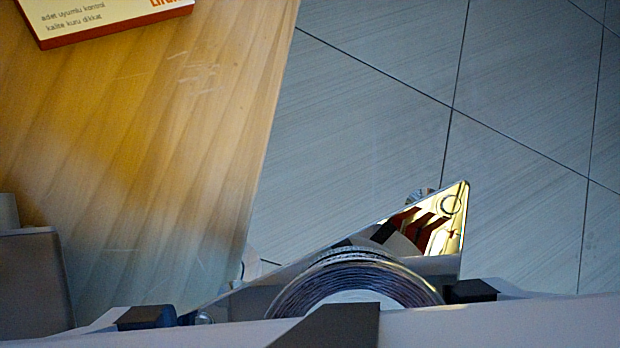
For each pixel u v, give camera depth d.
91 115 0.195
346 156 1.276
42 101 0.188
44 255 0.158
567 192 1.631
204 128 0.214
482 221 1.459
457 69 1.466
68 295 0.161
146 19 0.202
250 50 0.226
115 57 0.200
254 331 0.067
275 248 1.169
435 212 0.116
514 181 1.530
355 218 1.272
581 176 1.669
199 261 0.208
